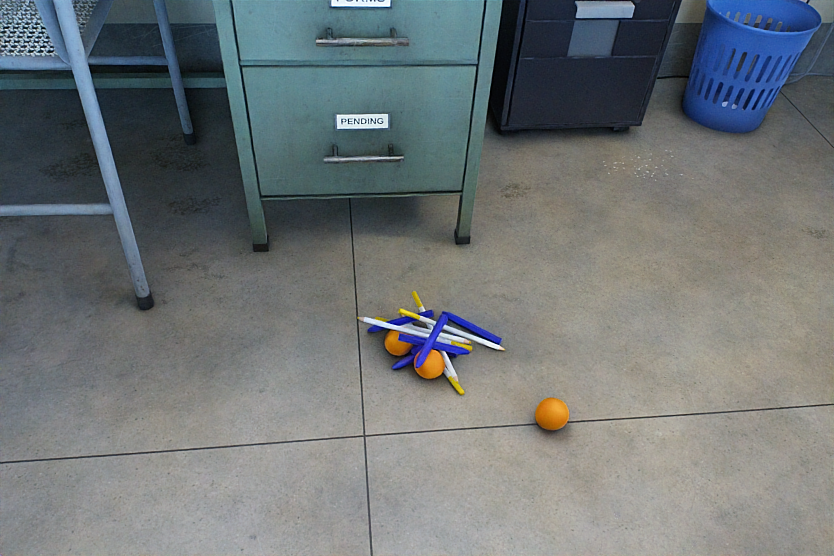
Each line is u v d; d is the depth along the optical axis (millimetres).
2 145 1516
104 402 1053
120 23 1640
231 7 990
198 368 1108
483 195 1478
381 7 1004
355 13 1008
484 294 1261
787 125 1747
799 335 1227
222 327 1172
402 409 1069
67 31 891
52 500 936
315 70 1063
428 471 995
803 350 1202
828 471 1030
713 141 1675
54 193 1407
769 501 990
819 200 1523
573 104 1575
